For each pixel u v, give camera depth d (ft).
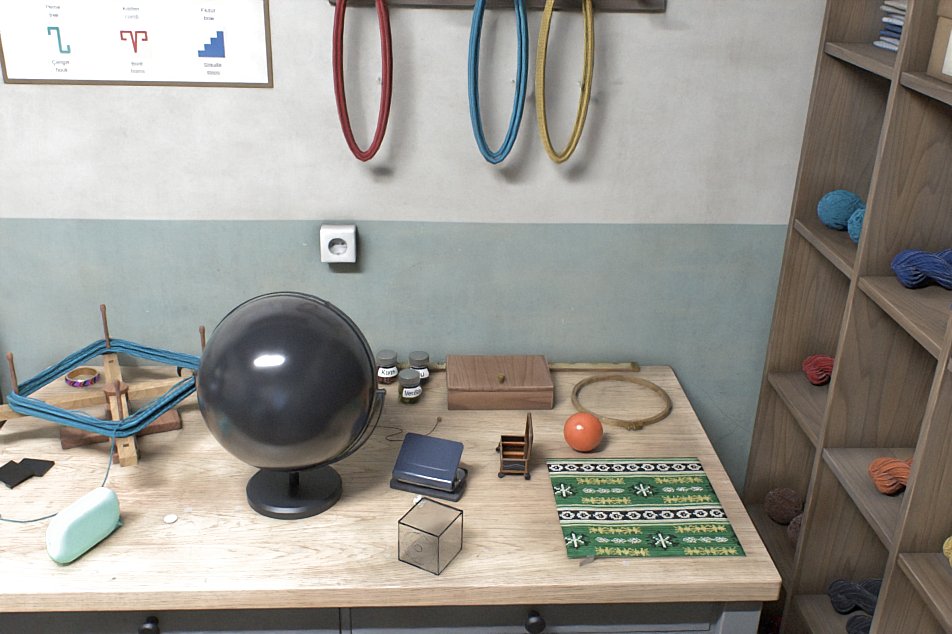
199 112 6.289
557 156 6.355
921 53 5.114
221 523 5.339
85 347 6.355
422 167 6.528
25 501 5.475
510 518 5.455
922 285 5.521
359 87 6.282
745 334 7.188
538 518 5.462
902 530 5.103
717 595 5.039
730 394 7.396
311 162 6.472
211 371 4.982
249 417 4.879
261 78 6.212
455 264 6.830
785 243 6.719
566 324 7.072
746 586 5.024
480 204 6.656
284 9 6.056
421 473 5.580
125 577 4.909
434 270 6.841
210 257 6.708
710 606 5.228
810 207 6.561
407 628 5.177
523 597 4.974
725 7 6.196
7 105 6.209
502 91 6.338
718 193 6.719
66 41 6.054
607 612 5.207
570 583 4.962
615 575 5.028
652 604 5.201
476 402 6.533
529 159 6.541
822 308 6.884
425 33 6.164
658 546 5.240
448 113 6.382
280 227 6.648
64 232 6.577
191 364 6.301
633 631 5.274
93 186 6.456
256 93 6.260
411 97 6.326
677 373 7.295
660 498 5.662
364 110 6.346
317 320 5.055
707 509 5.566
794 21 6.258
